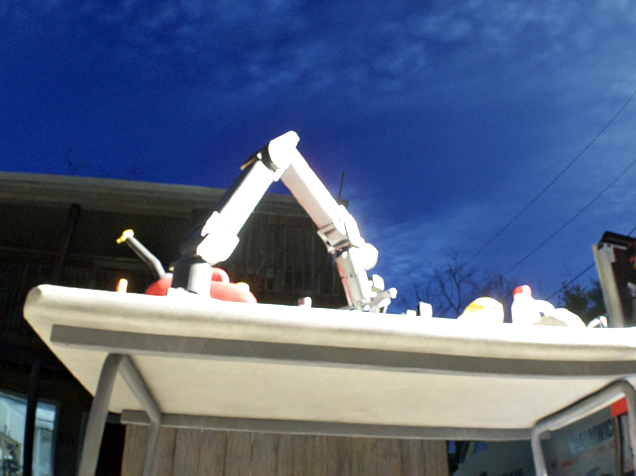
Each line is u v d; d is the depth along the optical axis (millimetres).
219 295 1118
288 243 9166
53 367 6816
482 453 6102
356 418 1155
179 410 1111
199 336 709
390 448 2771
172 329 687
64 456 7772
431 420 1167
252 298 1156
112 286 9499
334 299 5819
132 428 2634
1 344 6805
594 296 13554
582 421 4102
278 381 901
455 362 759
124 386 950
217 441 2667
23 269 7411
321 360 724
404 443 2794
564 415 1067
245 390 955
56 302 661
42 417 11824
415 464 2747
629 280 3054
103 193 8042
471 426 1229
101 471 7926
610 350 776
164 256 9609
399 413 1107
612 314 2966
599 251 3163
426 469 2740
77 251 9480
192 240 800
